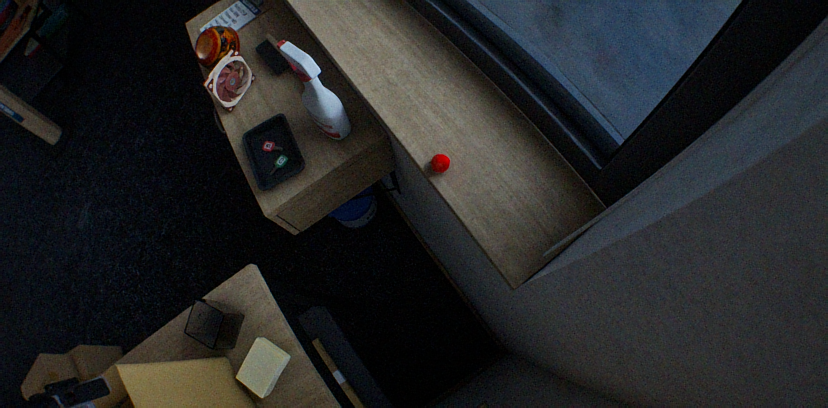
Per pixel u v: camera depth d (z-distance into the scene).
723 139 0.214
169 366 0.430
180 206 1.654
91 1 2.604
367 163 0.835
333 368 1.067
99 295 1.485
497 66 0.615
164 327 0.627
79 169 1.787
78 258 1.564
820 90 0.086
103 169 1.770
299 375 0.598
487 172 0.603
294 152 0.774
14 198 1.752
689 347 0.217
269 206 0.737
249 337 0.623
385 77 0.679
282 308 0.738
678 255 0.187
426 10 0.702
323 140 0.786
